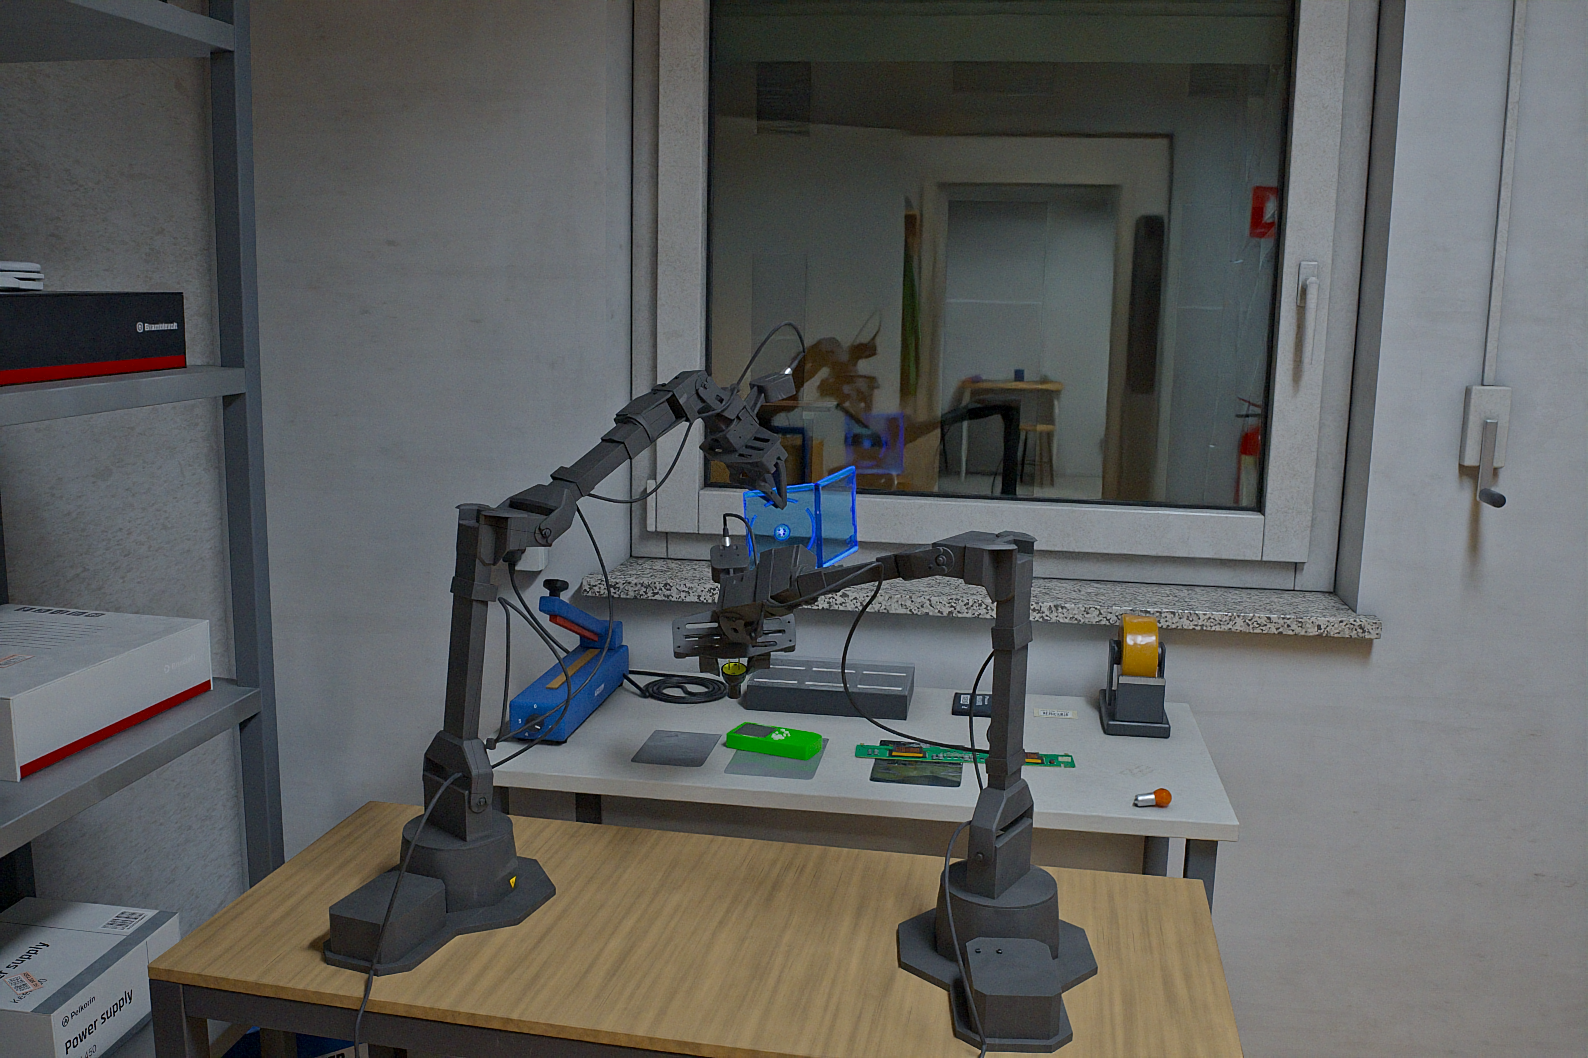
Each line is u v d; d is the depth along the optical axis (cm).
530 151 217.1
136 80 205.8
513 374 223.6
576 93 214.5
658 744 188.6
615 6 216.2
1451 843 213.1
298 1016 134.5
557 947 143.8
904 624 220.7
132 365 150.0
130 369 149.7
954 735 195.2
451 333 224.1
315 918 148.5
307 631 237.0
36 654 149.1
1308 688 212.5
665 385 169.2
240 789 244.3
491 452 226.4
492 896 150.9
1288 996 221.2
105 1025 155.3
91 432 200.2
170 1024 137.5
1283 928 219.5
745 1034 127.7
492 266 221.2
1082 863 222.8
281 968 137.2
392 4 216.5
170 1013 137.2
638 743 188.9
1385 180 202.8
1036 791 173.8
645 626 227.4
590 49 213.0
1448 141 196.3
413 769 238.3
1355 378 216.7
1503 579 205.3
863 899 157.0
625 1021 129.5
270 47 220.7
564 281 219.8
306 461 231.8
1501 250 196.6
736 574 167.1
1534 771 209.3
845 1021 130.4
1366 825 214.7
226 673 239.8
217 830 238.7
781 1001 133.9
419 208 221.4
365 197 222.5
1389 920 216.6
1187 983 138.6
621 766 179.7
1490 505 195.7
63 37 146.6
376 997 132.3
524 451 225.5
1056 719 203.4
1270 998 221.7
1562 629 205.1
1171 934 149.4
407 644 234.5
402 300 224.4
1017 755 140.7
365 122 220.4
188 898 230.3
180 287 220.6
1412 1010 218.5
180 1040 137.6
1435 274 199.6
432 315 224.1
